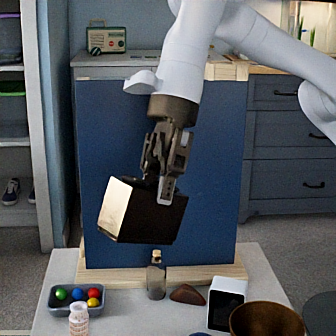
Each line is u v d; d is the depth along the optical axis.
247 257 1.023
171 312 0.838
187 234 0.931
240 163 0.885
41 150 1.789
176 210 0.667
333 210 2.271
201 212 0.915
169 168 0.604
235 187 0.903
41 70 1.690
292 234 2.154
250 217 2.318
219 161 0.879
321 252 1.999
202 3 0.639
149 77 0.611
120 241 0.612
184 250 0.944
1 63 1.975
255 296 0.887
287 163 2.135
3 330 1.477
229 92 0.832
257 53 0.714
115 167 0.863
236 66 0.817
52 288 0.861
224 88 0.828
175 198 0.659
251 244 1.077
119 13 2.246
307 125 2.084
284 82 1.992
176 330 0.791
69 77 2.286
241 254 1.035
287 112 2.044
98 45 2.085
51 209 1.900
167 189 0.623
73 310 0.680
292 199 2.208
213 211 0.917
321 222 2.273
